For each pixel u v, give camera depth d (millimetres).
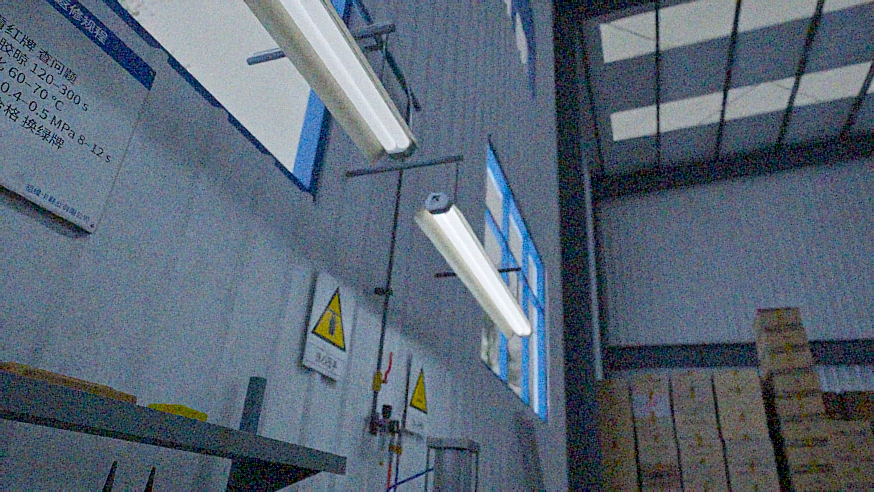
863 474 5752
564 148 8099
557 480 5504
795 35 10373
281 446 1038
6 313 868
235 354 1347
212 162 1306
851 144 12727
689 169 13781
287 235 1595
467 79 3605
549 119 7679
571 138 8134
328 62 1081
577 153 7988
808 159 12905
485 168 3918
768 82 10928
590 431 6318
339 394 1784
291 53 1049
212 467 1243
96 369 1002
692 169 13755
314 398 1616
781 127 12691
